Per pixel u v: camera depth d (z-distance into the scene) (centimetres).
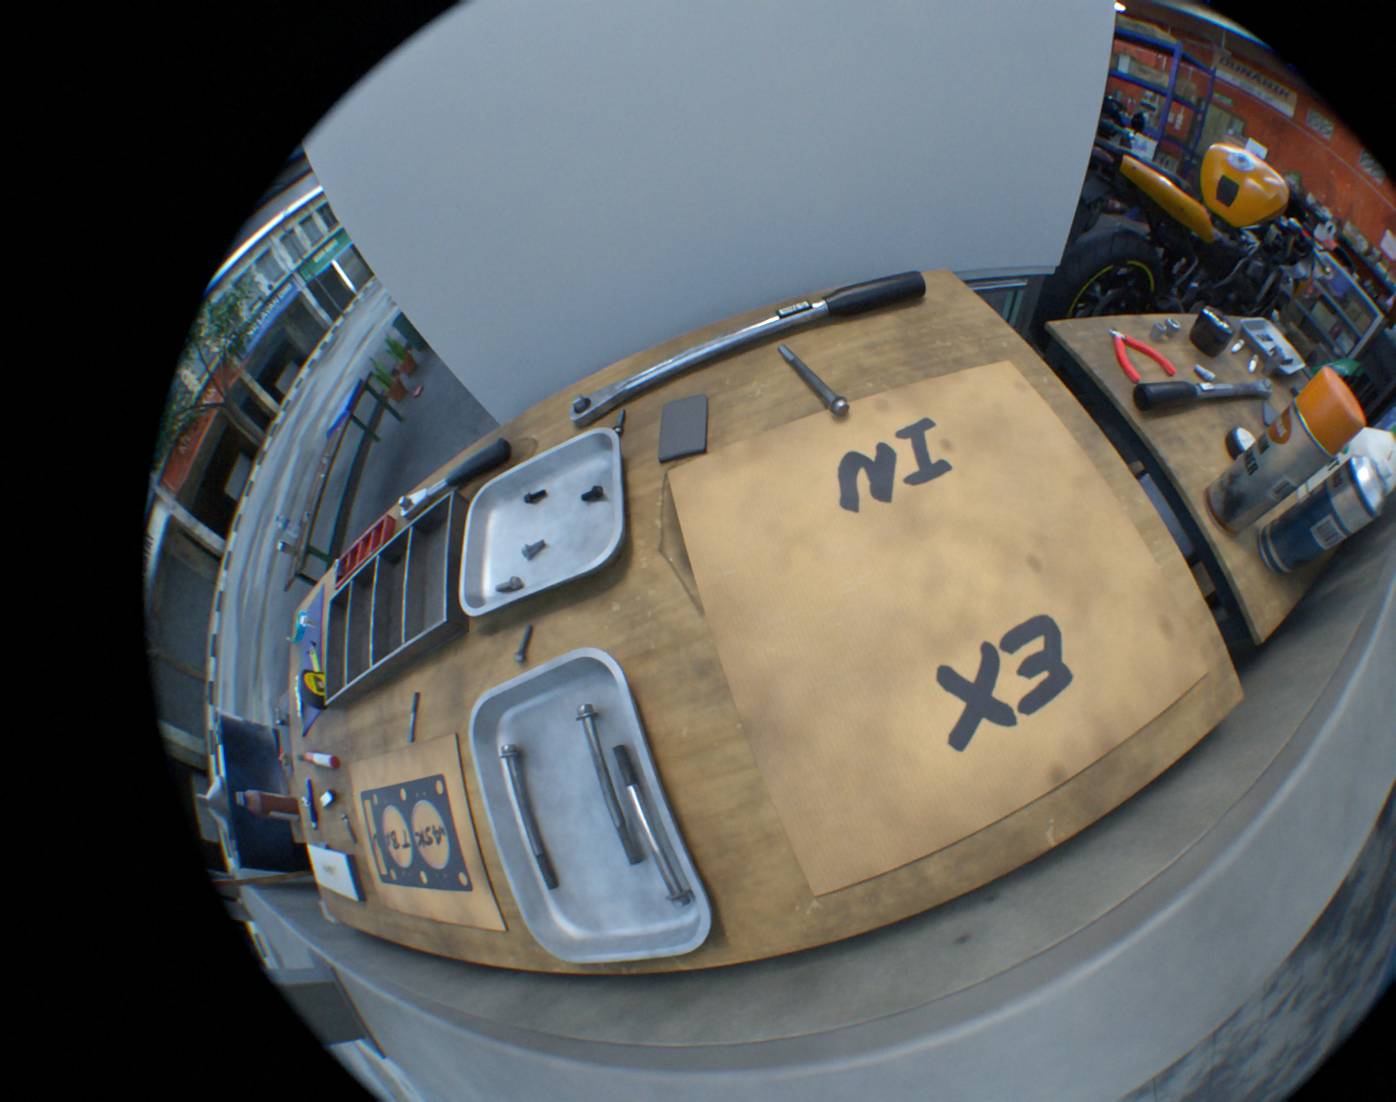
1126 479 30.7
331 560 107.2
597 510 32.1
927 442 32.2
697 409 34.6
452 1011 10.4
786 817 23.5
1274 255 73.2
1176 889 12.7
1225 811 16.1
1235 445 34.5
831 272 50.3
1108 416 42.8
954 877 21.8
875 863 22.2
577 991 19.9
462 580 28.1
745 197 35.9
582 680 27.0
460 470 33.8
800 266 47.9
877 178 37.6
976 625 27.0
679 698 26.8
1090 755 23.3
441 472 37.1
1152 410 38.4
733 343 36.4
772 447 32.8
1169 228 77.3
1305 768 12.5
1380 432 16.6
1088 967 11.4
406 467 153.4
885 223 44.6
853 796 23.8
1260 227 64.2
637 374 35.3
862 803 23.6
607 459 33.9
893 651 26.8
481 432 151.5
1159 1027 8.4
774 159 32.1
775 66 20.3
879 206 41.8
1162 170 50.5
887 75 23.2
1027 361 35.9
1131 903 14.1
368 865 20.0
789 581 28.8
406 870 20.4
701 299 47.3
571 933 19.9
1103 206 207.2
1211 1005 7.9
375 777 23.8
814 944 20.6
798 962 23.3
